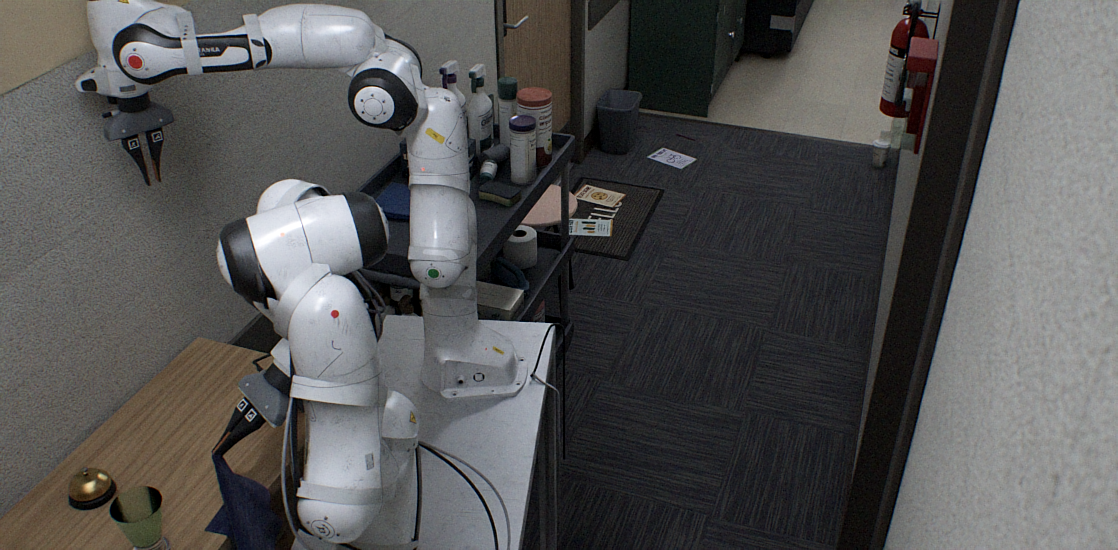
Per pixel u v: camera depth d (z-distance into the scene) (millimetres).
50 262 1806
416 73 1725
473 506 1766
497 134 3111
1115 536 317
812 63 6067
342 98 2683
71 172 1816
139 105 1771
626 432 3259
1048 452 438
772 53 6210
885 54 6204
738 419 3311
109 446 1930
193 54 1618
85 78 1736
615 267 4108
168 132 2049
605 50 5000
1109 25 474
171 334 2174
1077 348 421
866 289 3968
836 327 3750
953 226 1001
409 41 2991
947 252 1017
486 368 2007
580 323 3775
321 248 1247
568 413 3339
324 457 1289
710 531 2895
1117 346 358
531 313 2921
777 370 3532
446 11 3194
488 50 3578
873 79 5851
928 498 870
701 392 3430
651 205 4539
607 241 4270
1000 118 865
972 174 967
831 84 5783
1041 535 423
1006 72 879
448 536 1707
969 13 1808
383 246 1290
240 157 2299
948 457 788
